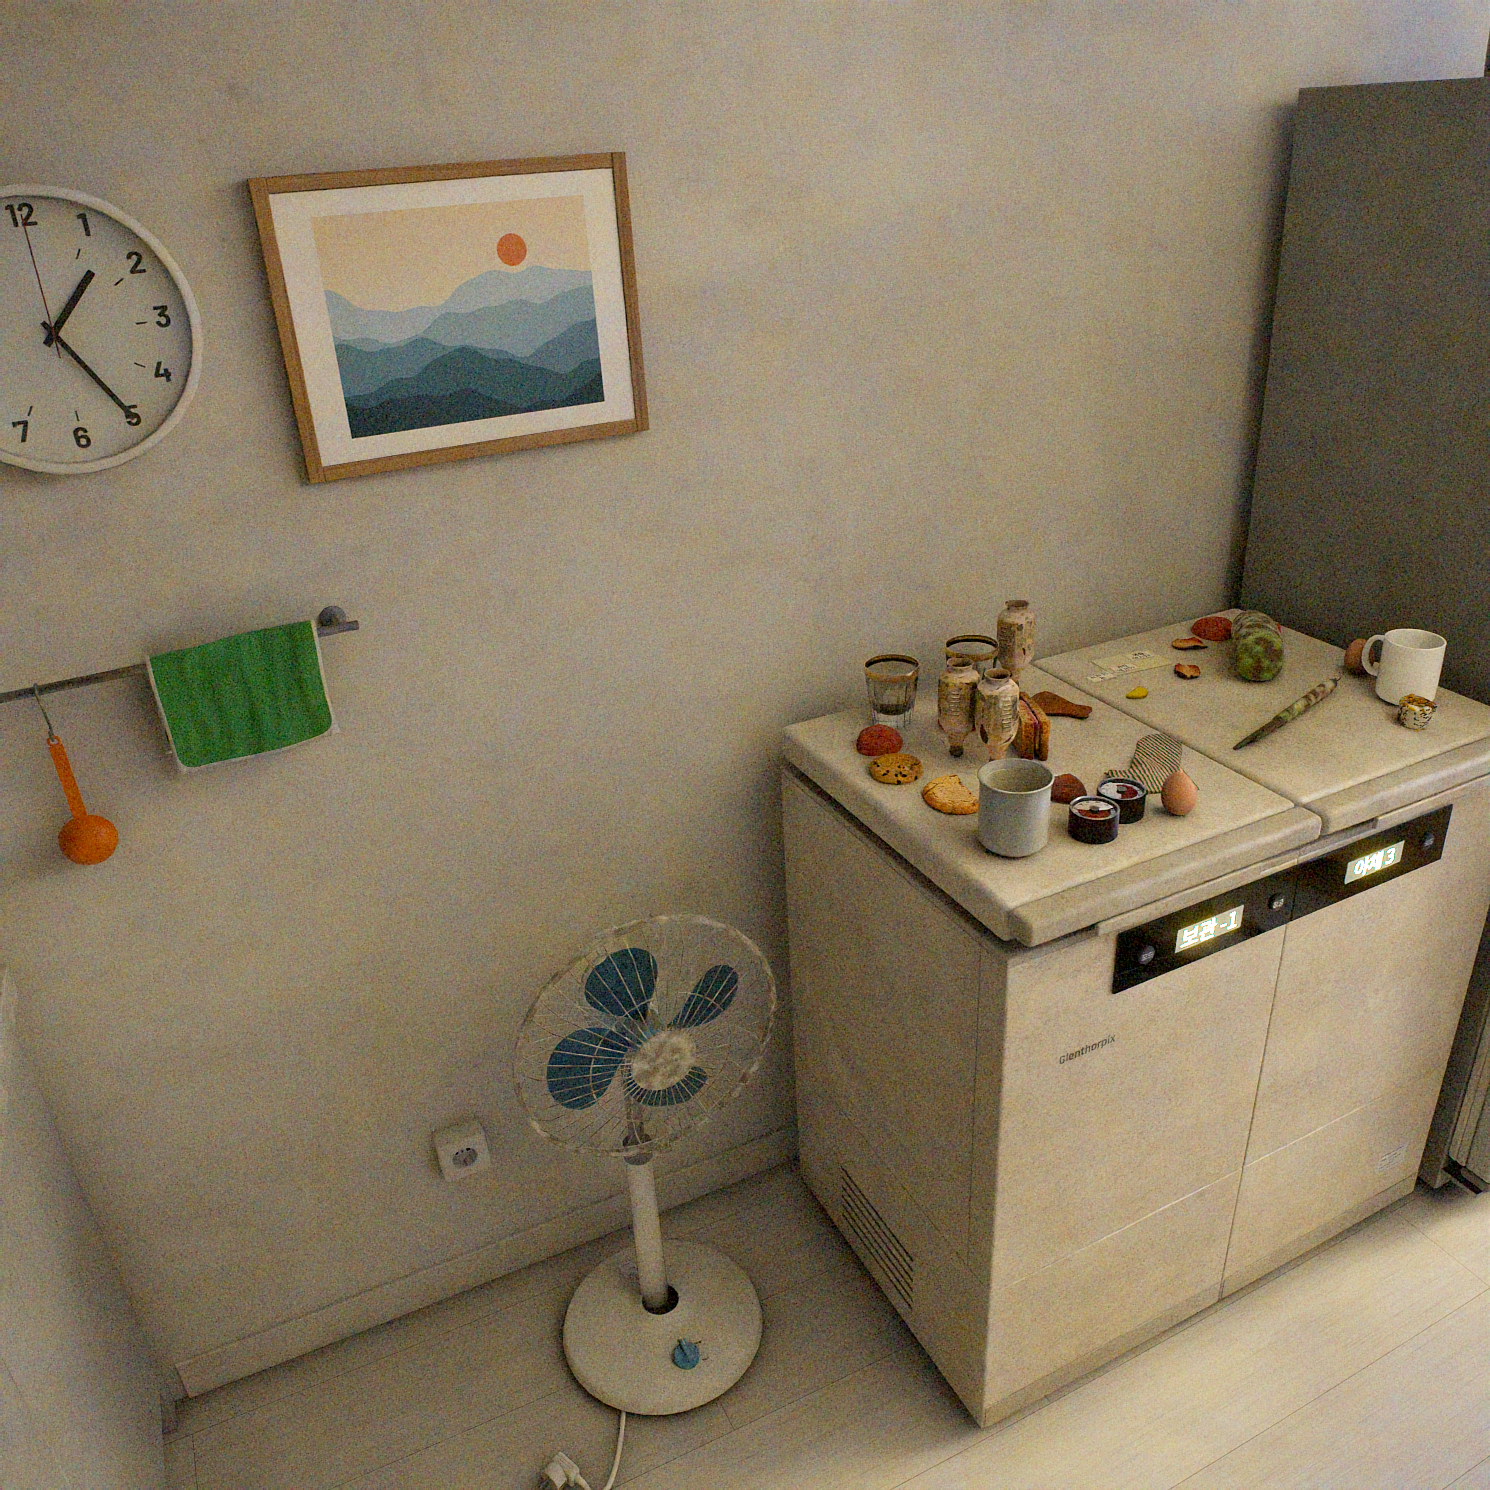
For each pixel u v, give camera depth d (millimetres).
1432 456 1778
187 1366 1869
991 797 1417
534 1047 1940
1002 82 1664
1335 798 1528
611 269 1511
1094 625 2128
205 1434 1838
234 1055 1713
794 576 1821
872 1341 1933
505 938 1838
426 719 1650
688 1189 2205
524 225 1445
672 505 1690
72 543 1377
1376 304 1799
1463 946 1834
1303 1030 1716
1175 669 1901
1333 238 1837
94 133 1239
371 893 1712
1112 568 2096
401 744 1648
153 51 1234
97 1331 1536
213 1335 1878
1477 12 1989
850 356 1723
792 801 1829
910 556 1900
